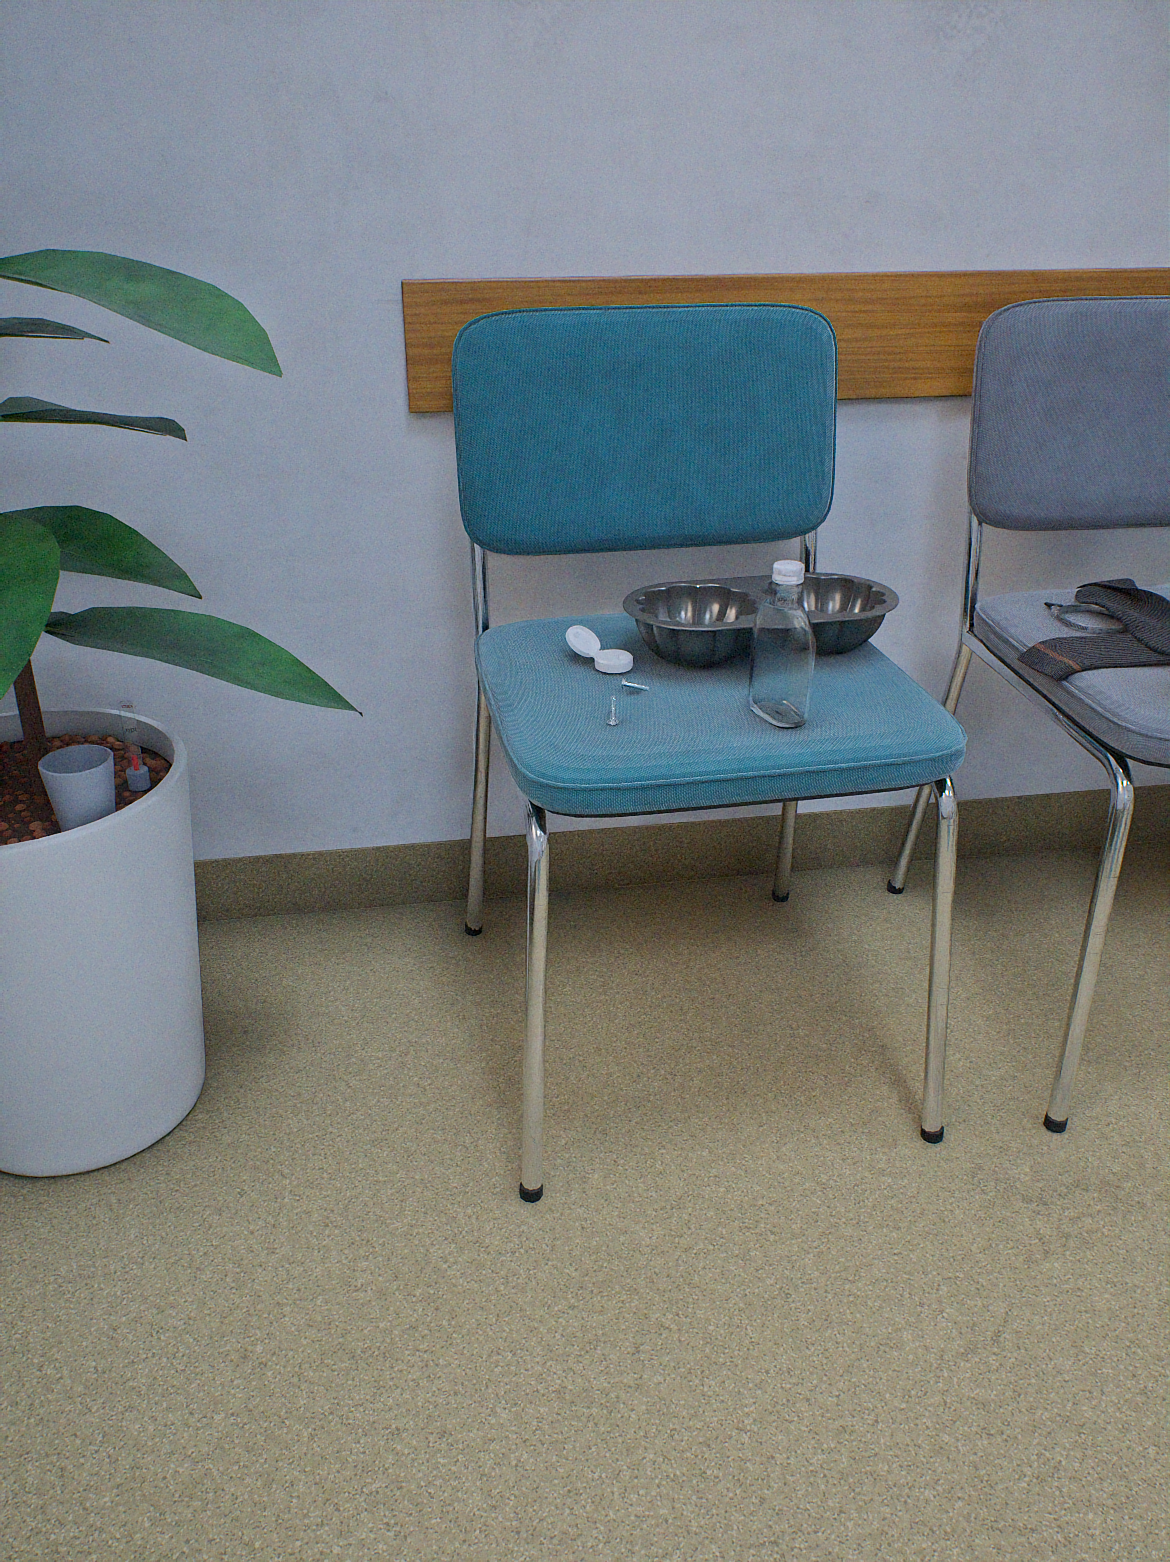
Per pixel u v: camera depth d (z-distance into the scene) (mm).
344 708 1279
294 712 1680
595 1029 1576
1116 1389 1119
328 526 1578
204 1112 1441
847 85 1447
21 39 1305
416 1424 1089
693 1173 1355
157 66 1334
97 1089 1306
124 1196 1326
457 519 1599
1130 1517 1015
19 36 1303
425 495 1580
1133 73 1490
